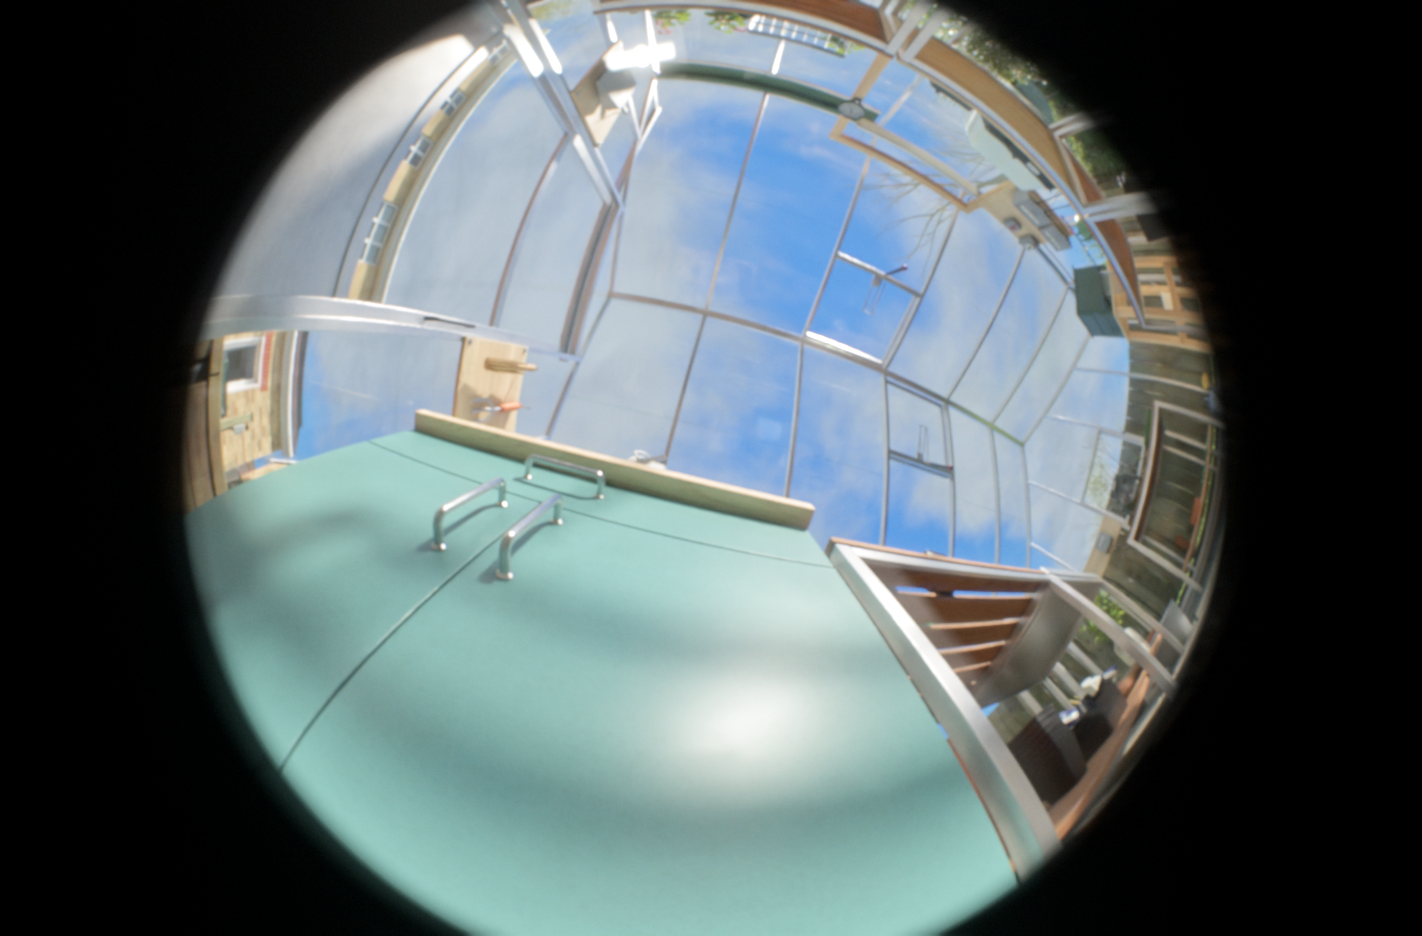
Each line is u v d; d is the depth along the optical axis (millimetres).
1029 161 265
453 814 51
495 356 828
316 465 235
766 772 132
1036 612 556
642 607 270
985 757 106
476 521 310
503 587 233
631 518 444
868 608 354
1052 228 520
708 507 568
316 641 76
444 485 357
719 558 396
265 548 80
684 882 57
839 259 1485
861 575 395
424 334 517
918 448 1816
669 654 222
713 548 419
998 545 1708
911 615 542
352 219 195
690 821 95
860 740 157
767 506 569
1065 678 711
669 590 306
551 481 490
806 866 65
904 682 218
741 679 211
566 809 85
